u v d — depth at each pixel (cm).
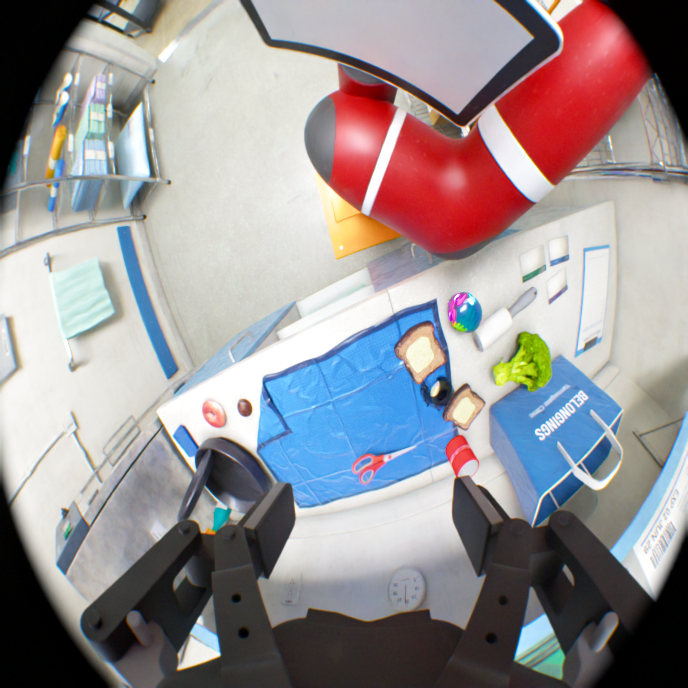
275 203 122.2
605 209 33.8
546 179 12.8
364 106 19.0
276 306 143.1
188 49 73.8
